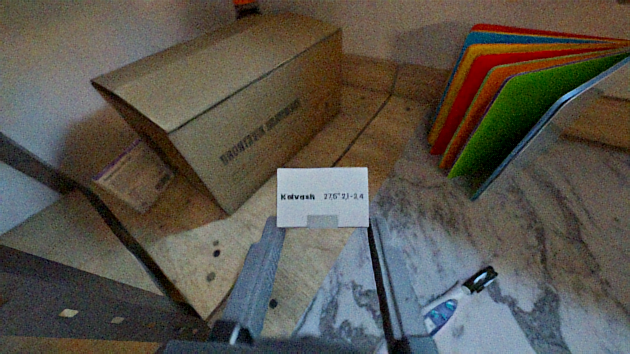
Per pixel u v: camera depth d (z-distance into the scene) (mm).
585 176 366
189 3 515
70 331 176
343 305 280
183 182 453
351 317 271
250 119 328
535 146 291
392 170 416
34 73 373
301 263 321
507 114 292
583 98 240
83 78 423
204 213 397
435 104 540
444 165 400
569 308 255
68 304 167
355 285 294
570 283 271
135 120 314
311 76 400
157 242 368
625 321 242
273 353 56
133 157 377
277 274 314
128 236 619
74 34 392
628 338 233
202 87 292
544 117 227
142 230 386
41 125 403
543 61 261
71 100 422
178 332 291
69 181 440
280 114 377
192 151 274
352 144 494
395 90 578
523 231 317
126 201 376
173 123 248
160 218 399
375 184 400
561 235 308
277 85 342
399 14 475
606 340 234
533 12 364
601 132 400
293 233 353
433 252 311
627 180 353
